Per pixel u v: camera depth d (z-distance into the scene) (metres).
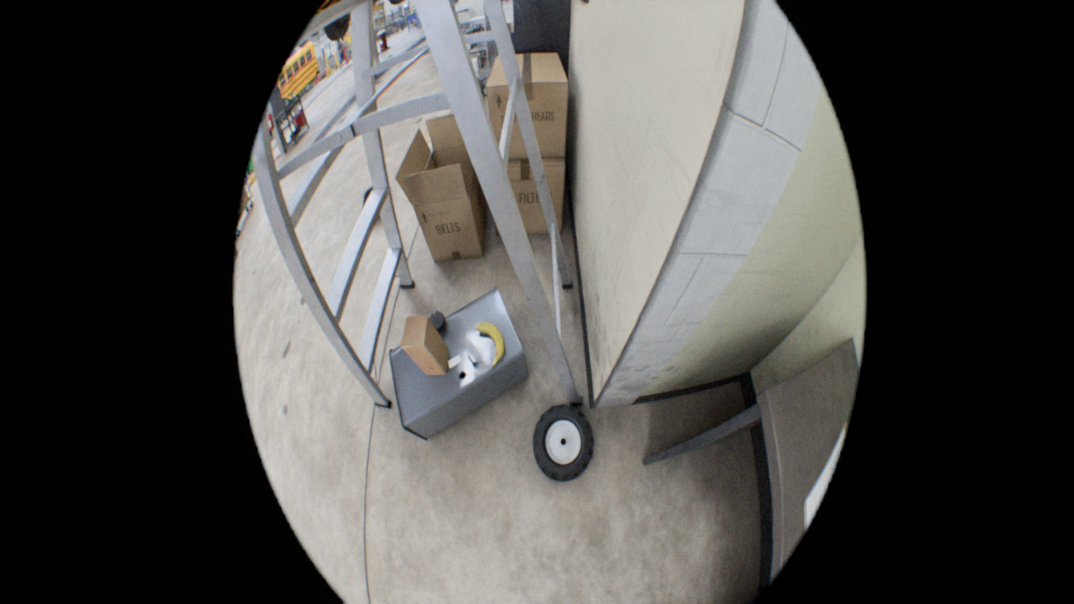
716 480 0.845
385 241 1.502
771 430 0.290
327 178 2.032
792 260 0.389
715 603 0.535
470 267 1.394
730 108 0.210
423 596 0.602
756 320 0.580
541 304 0.551
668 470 0.896
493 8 0.444
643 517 0.810
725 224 0.327
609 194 0.691
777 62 0.143
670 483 0.868
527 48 1.276
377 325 0.869
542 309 0.564
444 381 0.843
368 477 0.821
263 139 0.165
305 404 0.917
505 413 1.025
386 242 1.497
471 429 0.984
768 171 0.250
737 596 0.510
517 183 1.258
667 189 0.356
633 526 0.795
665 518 0.798
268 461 0.632
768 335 0.686
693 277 0.419
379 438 0.919
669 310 0.495
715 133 0.248
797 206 0.284
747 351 0.764
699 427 0.975
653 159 0.395
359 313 1.229
